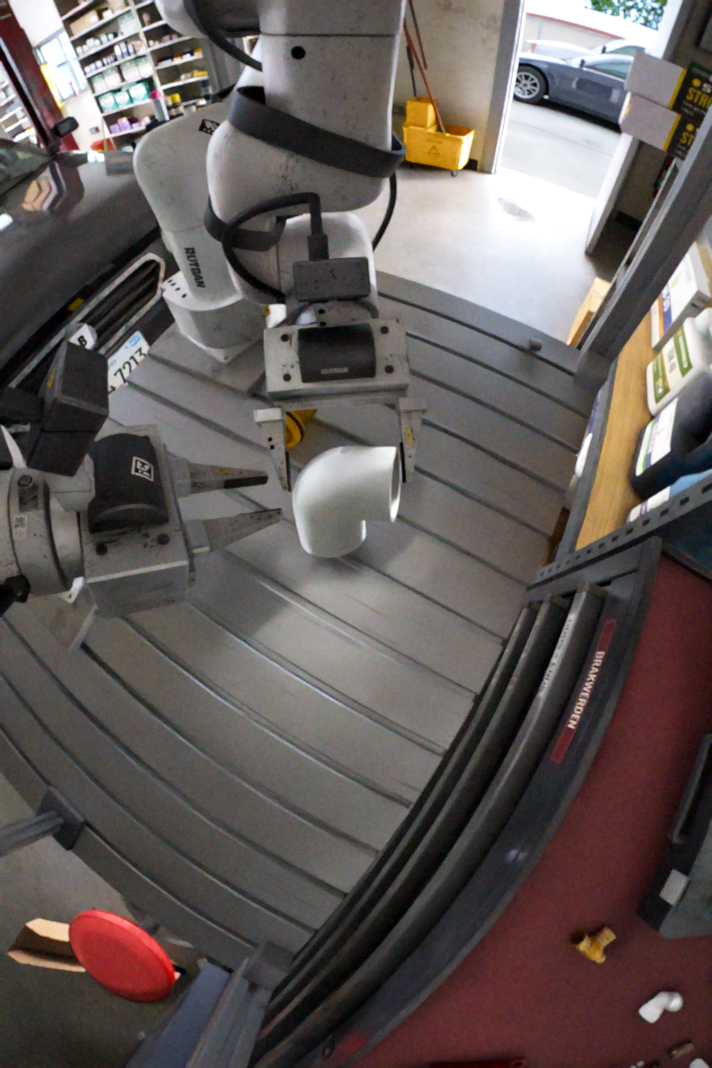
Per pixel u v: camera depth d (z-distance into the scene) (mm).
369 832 291
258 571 392
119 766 318
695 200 185
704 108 278
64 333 833
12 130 2553
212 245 331
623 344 373
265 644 356
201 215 294
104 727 343
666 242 241
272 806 304
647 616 282
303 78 115
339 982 284
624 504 666
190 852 287
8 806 1006
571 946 182
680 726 245
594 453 714
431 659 343
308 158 164
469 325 477
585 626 346
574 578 451
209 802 306
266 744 324
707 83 228
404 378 264
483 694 538
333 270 180
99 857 279
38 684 347
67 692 353
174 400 459
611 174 1506
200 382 465
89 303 852
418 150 2070
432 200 2070
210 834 294
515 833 260
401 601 363
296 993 318
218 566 384
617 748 248
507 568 366
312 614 364
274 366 263
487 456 407
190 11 79
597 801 234
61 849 958
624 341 368
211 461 424
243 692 342
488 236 1895
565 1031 133
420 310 487
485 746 393
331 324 247
